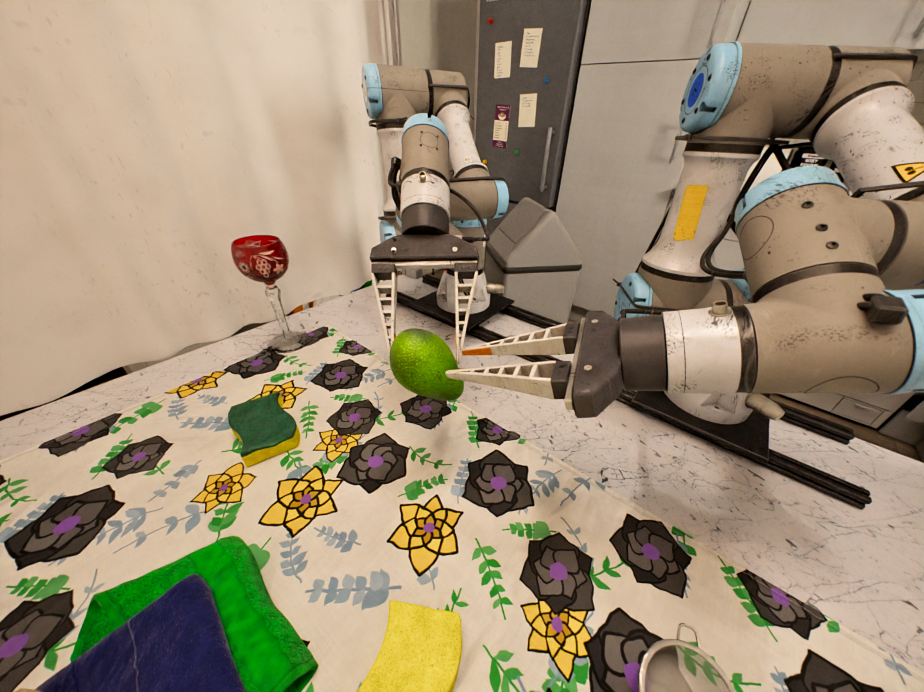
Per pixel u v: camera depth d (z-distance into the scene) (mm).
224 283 655
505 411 536
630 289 455
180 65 491
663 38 1413
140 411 503
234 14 529
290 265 749
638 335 241
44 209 454
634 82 1534
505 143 1991
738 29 1417
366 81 522
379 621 305
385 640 274
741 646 301
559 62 1648
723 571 353
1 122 402
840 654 300
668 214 414
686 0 1327
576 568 345
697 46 1362
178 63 489
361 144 765
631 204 1754
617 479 441
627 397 552
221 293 650
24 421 479
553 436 497
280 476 423
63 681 238
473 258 399
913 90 1416
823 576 353
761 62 307
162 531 362
